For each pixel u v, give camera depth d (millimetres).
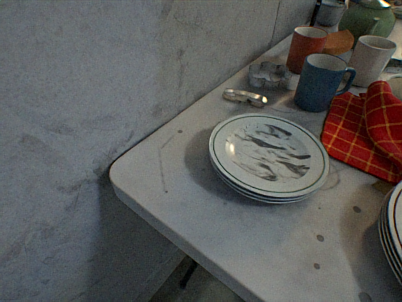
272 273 288
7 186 290
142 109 419
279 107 523
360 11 678
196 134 460
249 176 350
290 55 613
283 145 415
